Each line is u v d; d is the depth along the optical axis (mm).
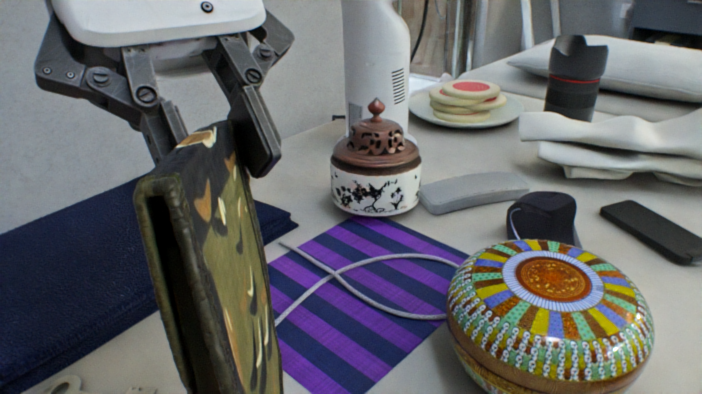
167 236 135
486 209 600
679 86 903
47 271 475
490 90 846
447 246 531
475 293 349
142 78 223
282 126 2071
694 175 607
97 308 422
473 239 543
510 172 689
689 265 497
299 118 2127
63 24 221
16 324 408
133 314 441
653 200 611
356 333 419
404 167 549
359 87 687
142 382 378
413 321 431
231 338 149
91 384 376
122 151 1601
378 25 639
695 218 575
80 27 211
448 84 884
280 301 457
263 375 204
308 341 412
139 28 223
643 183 652
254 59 254
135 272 467
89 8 213
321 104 2196
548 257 376
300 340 413
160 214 136
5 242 519
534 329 315
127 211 576
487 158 732
